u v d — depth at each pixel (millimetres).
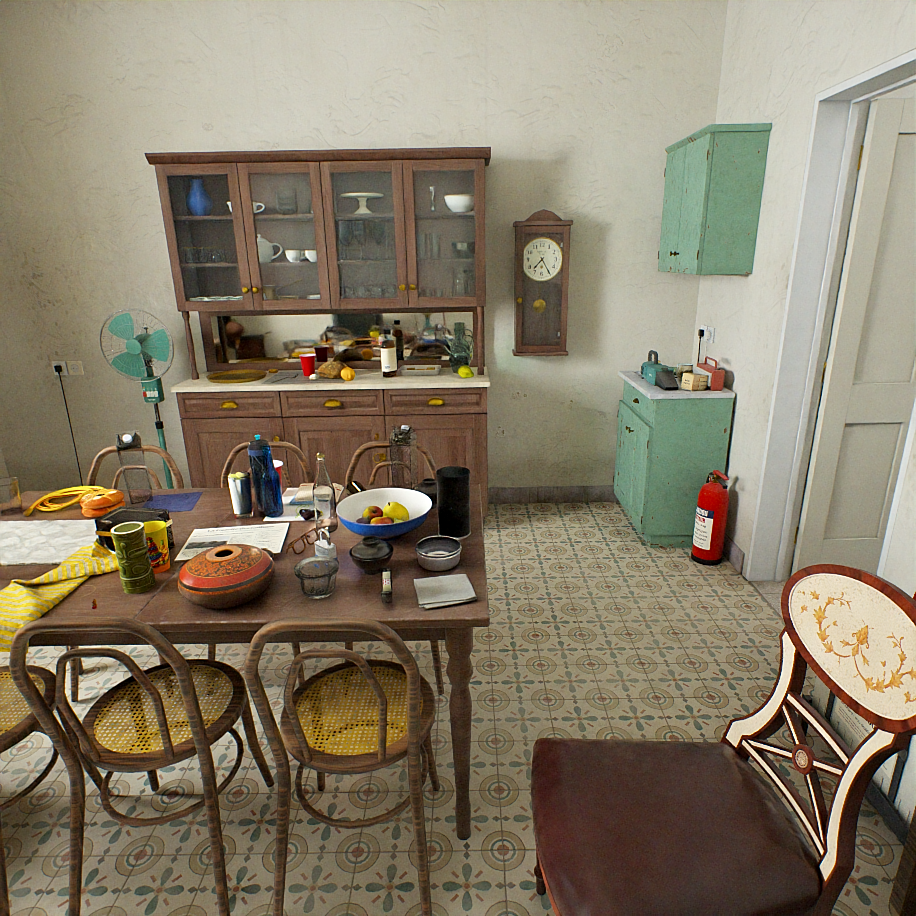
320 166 3160
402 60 3286
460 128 3389
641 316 3712
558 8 3213
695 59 3287
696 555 3265
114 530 1542
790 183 2621
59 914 1560
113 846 1739
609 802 1232
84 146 3414
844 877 1095
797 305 2651
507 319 3716
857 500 2915
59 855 1716
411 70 3301
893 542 2022
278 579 1634
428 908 1477
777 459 2873
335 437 3433
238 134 3396
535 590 3026
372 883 1624
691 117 3374
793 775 1935
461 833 1731
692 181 3010
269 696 2325
